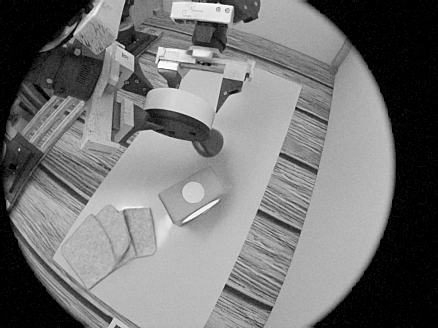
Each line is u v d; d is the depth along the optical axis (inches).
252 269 14.83
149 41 25.64
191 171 18.26
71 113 20.41
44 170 18.27
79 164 18.59
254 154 19.08
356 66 17.61
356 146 13.21
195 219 16.39
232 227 16.14
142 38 25.08
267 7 23.30
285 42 26.80
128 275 14.43
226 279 14.43
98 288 13.87
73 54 5.79
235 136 19.95
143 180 17.84
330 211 13.12
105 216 16.30
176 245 15.50
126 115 7.32
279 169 18.55
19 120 45.89
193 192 12.13
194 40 11.59
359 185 11.02
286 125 20.65
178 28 28.88
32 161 17.57
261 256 15.25
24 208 16.48
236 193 17.39
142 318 13.07
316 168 18.63
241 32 28.59
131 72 8.83
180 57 12.15
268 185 17.86
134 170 18.25
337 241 10.70
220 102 12.11
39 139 19.65
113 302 13.48
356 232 9.36
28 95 40.22
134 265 14.77
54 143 19.47
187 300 13.75
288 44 26.83
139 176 18.00
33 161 17.57
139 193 17.31
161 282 14.28
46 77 5.68
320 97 22.82
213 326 13.01
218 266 14.84
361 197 10.32
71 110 21.59
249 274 14.67
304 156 19.19
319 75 24.69
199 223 16.26
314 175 18.31
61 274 14.21
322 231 12.90
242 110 21.42
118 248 14.59
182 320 13.10
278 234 15.99
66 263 14.54
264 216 16.65
